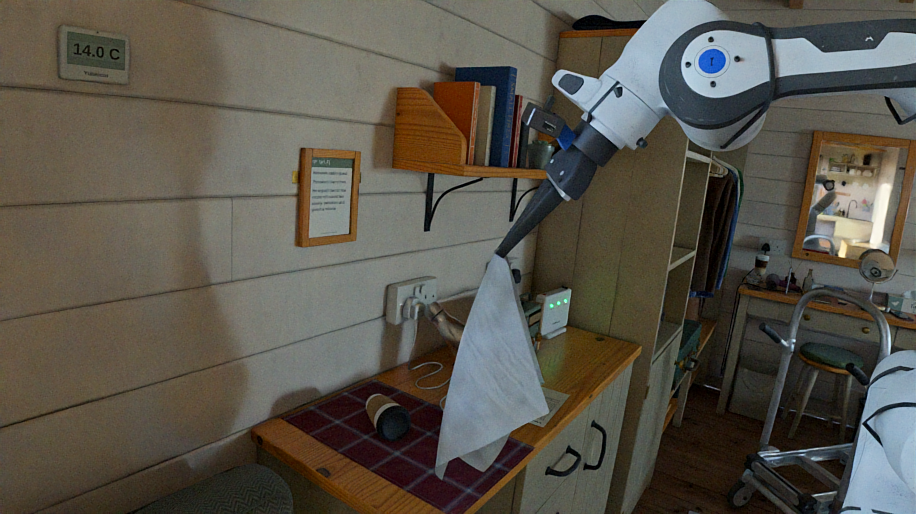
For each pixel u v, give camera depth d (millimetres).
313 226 941
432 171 1034
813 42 406
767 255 2940
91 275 647
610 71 574
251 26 769
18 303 578
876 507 493
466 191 1360
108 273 666
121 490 725
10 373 581
